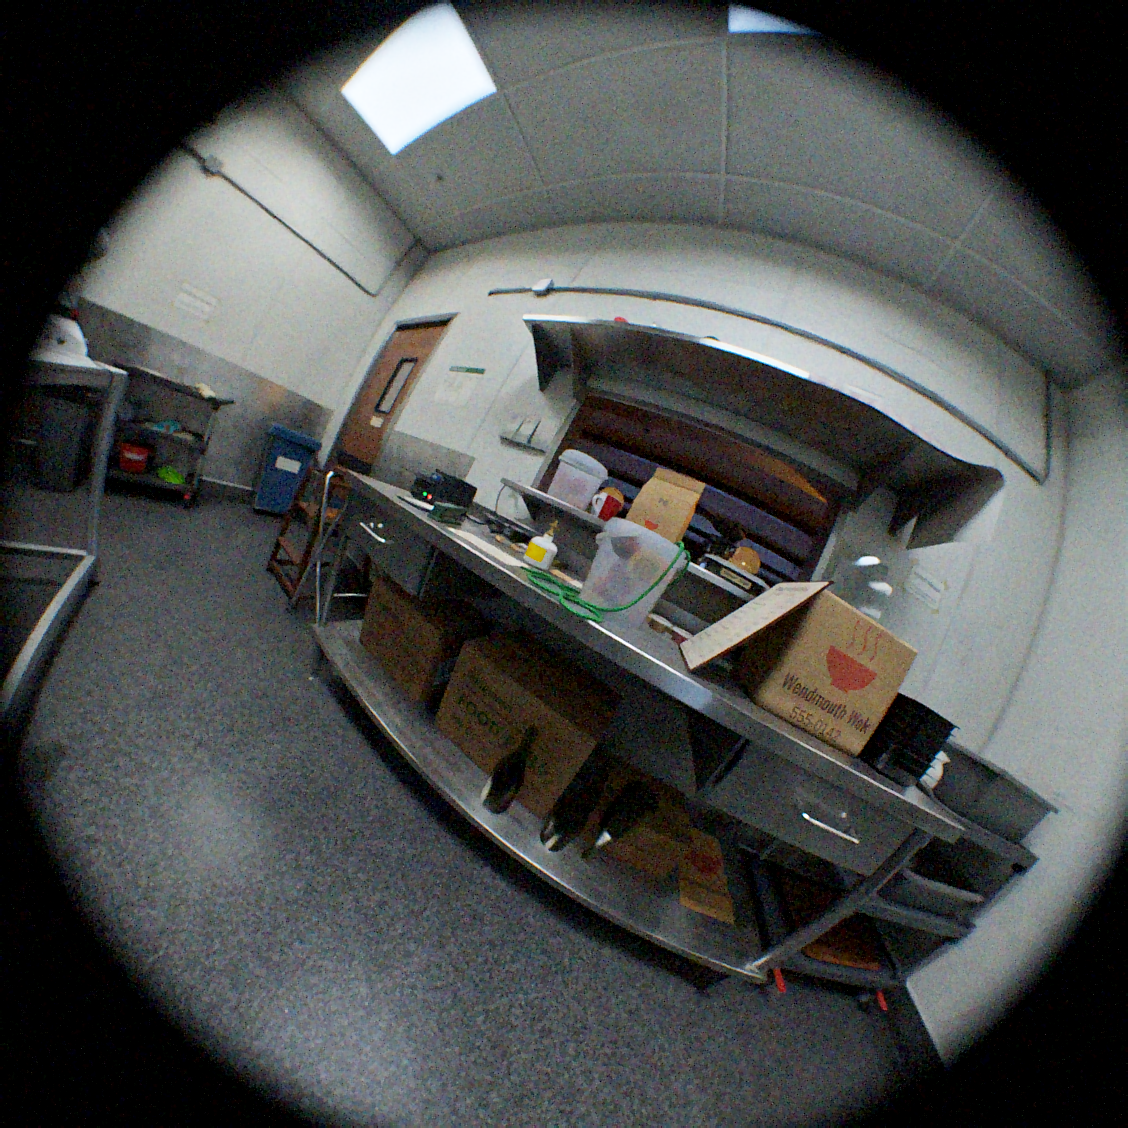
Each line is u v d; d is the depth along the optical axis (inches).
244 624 31.07
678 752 37.99
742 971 12.79
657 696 39.35
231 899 7.46
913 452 20.54
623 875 21.44
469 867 22.42
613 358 37.33
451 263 60.81
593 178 32.14
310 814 17.96
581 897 18.03
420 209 45.69
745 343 34.97
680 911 18.67
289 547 43.64
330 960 8.52
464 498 39.25
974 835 9.88
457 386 54.00
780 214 25.98
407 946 12.56
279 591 43.38
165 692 14.72
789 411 29.06
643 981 15.49
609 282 42.77
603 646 17.29
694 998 13.93
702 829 31.57
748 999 13.51
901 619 27.84
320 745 25.27
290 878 11.98
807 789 13.44
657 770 38.87
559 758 24.17
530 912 20.22
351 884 14.81
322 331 56.91
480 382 51.85
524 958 15.44
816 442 30.88
